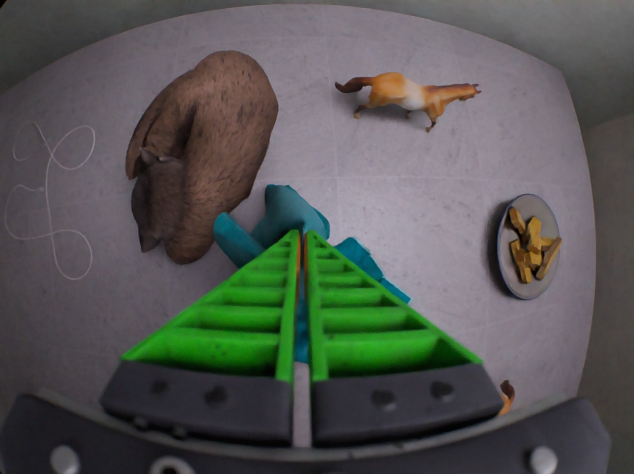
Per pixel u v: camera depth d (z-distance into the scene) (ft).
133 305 1.431
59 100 1.332
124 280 1.426
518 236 1.734
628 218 2.679
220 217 0.610
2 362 1.180
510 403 1.340
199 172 1.112
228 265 1.512
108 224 1.415
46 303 1.322
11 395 1.171
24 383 1.227
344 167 1.598
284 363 0.174
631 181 2.525
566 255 1.844
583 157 1.920
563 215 1.842
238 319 0.230
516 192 1.761
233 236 0.566
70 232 1.369
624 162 2.618
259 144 1.270
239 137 1.154
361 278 0.305
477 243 1.705
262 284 0.302
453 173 1.688
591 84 2.056
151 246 1.057
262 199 1.539
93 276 1.394
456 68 1.719
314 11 1.589
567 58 1.801
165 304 1.460
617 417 2.155
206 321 0.230
